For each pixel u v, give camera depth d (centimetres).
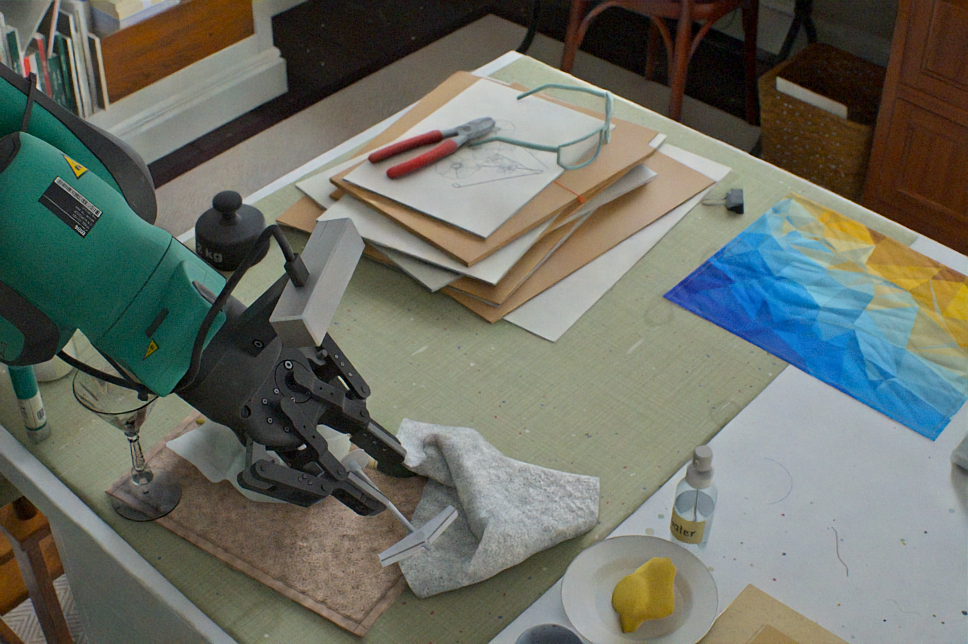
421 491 127.0
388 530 123.2
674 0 313.6
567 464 130.5
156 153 341.6
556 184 161.8
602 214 162.0
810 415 135.9
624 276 153.5
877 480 128.6
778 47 387.8
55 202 80.0
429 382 139.5
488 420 135.2
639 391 138.6
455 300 150.0
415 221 155.7
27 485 129.3
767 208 164.3
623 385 139.3
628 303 149.7
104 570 125.8
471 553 119.3
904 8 273.4
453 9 408.2
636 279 153.1
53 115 91.6
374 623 115.1
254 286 151.7
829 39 373.8
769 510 125.7
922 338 145.2
